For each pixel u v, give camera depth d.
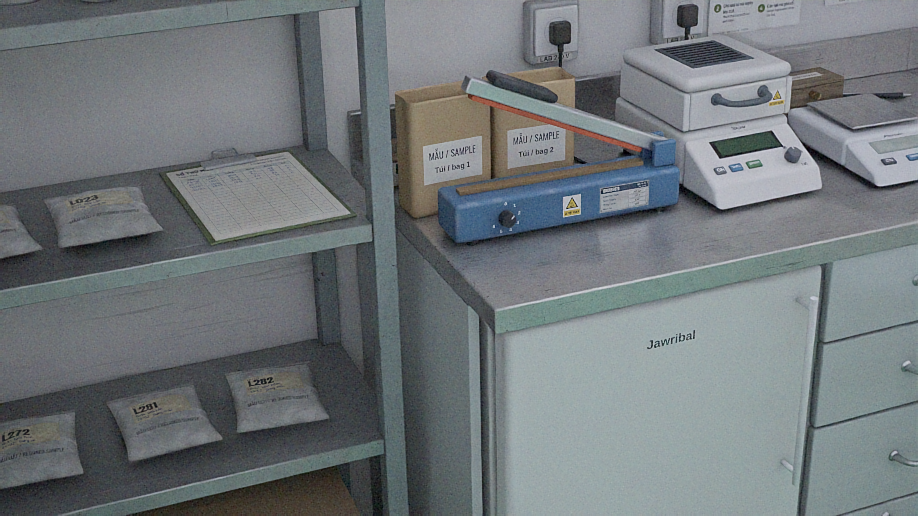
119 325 2.352
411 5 2.326
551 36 2.384
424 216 2.137
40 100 2.148
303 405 2.214
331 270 2.415
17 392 2.328
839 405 2.217
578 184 2.060
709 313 2.032
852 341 2.171
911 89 2.661
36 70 2.127
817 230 2.059
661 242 2.031
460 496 2.141
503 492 2.037
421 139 2.081
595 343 1.971
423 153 2.092
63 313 2.303
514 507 2.036
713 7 2.555
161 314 2.374
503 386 1.954
